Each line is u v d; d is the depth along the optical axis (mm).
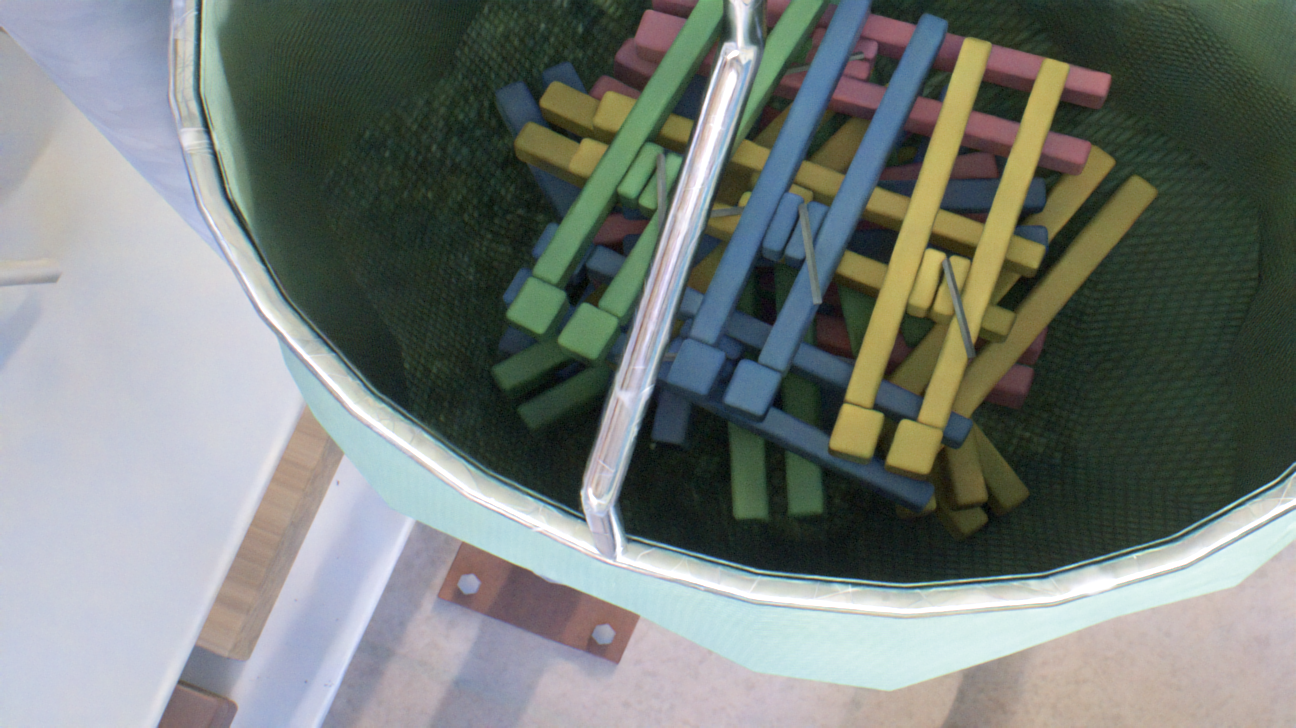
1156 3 517
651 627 1589
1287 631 1604
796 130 473
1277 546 476
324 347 397
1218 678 1595
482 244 553
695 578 391
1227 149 540
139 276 1030
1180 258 552
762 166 481
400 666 1576
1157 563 394
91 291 1027
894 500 473
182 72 407
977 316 466
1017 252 479
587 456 541
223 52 452
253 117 502
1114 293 555
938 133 474
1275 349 520
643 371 329
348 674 1573
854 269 477
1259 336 531
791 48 477
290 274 490
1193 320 547
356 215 544
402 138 549
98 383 1018
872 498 543
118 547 1002
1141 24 525
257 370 1022
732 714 1577
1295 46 476
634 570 392
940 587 392
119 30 463
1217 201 552
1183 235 553
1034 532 536
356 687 1571
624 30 562
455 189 552
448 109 551
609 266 475
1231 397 539
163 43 479
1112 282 556
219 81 422
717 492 541
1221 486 535
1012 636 457
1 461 1008
